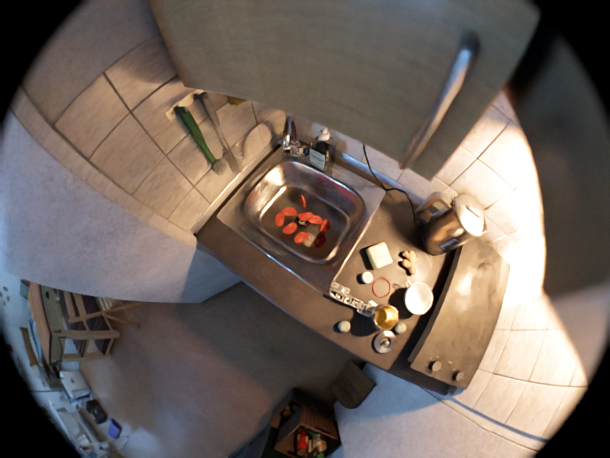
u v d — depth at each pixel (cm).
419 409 44.2
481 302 43.4
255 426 96.6
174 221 50.8
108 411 69.7
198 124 40.1
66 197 17.0
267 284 55.8
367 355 47.6
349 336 50.0
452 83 6.9
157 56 19.2
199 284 97.4
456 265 50.3
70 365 79.1
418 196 62.5
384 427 49.6
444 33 5.7
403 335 49.1
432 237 52.3
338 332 50.5
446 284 50.3
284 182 81.8
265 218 79.5
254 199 71.2
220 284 118.2
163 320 127.5
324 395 108.8
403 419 46.0
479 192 42.8
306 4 8.2
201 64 19.9
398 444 35.1
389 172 63.2
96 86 12.5
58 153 11.2
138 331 121.4
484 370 32.5
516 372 20.2
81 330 75.6
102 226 29.2
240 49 15.2
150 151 32.3
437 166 15.7
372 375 95.8
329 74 14.2
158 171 37.3
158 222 42.7
